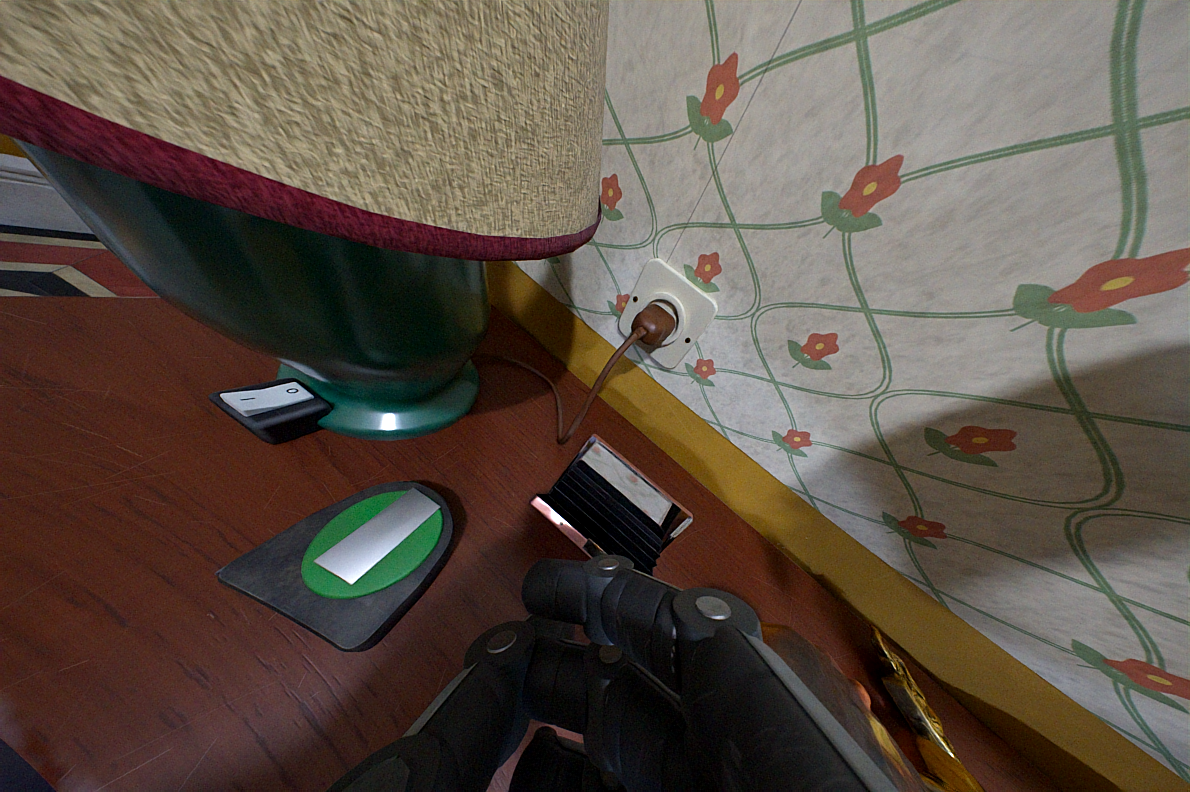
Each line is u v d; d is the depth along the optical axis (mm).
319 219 69
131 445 186
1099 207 155
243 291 131
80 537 165
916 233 174
